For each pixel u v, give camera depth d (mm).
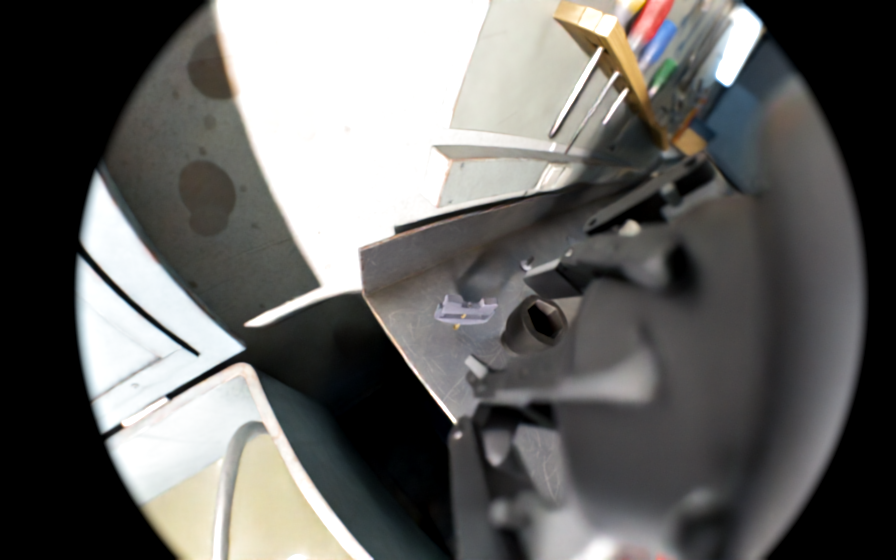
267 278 193
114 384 56
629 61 157
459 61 143
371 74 123
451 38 130
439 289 327
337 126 139
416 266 314
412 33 112
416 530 288
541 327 299
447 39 130
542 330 297
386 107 153
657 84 280
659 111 465
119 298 50
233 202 120
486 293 354
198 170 86
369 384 868
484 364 98
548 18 130
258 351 254
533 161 306
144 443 81
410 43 118
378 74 126
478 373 96
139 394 76
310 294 261
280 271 201
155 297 71
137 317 63
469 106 178
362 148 170
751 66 2417
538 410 60
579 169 460
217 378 136
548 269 109
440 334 288
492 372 84
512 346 288
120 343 57
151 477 99
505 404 67
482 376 91
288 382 378
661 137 542
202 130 73
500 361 295
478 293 348
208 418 145
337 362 480
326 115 127
